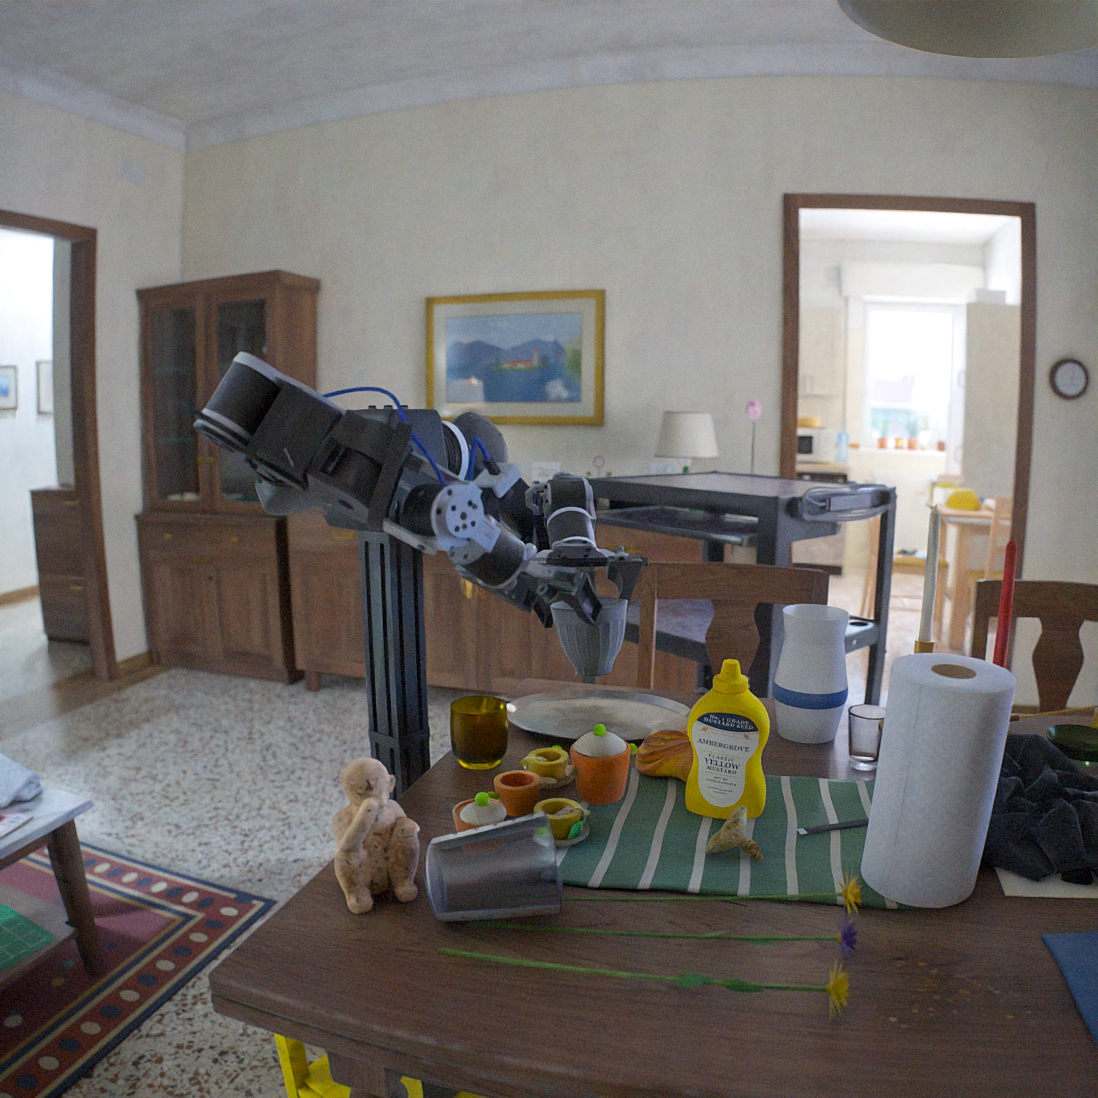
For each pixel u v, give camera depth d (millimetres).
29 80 2698
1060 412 2947
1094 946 636
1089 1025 535
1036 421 2980
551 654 3207
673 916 746
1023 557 3072
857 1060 539
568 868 829
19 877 1904
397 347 3629
